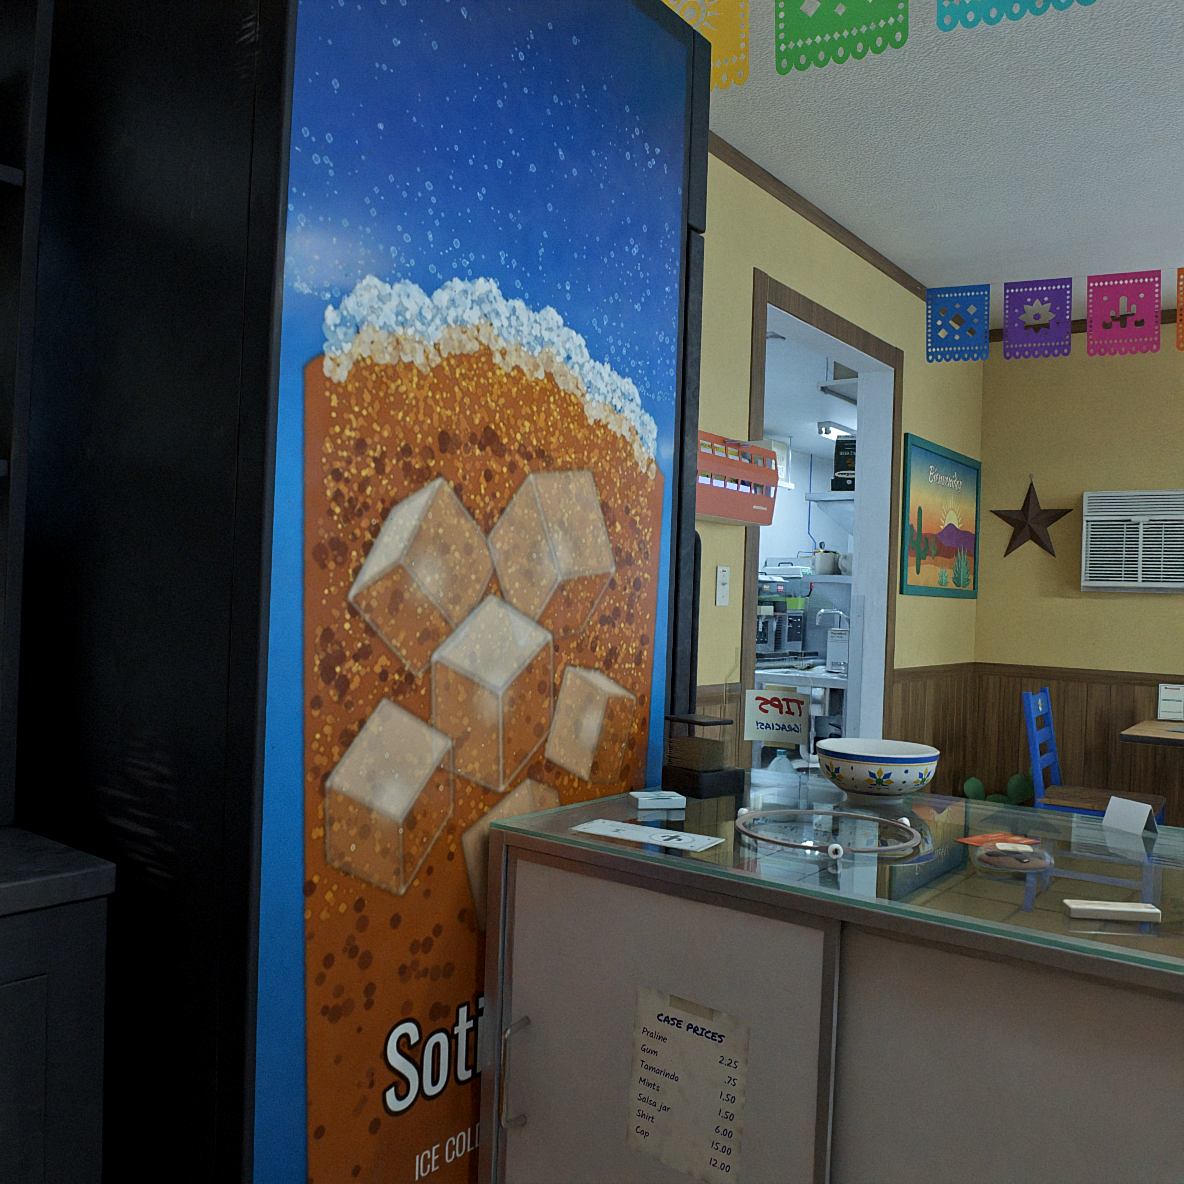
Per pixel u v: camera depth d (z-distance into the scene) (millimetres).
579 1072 1100
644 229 1412
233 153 996
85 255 1167
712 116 2859
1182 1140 775
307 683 992
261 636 951
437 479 1120
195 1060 994
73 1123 990
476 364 1162
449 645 1140
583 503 1321
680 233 1483
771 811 1243
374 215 1041
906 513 4151
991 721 4872
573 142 1287
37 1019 958
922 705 4392
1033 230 3609
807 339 3661
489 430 1182
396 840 1085
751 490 2938
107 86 1151
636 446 1409
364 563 1043
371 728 1056
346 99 1009
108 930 1096
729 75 1972
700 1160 1007
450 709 1144
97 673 1122
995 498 4892
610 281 1354
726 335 3050
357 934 1047
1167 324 4464
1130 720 4511
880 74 2588
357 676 1040
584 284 1312
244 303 979
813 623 8310
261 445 954
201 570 1006
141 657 1068
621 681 1395
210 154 1020
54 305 1208
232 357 986
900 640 4183
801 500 9096
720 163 3003
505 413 1202
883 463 4082
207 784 991
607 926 1083
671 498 1480
